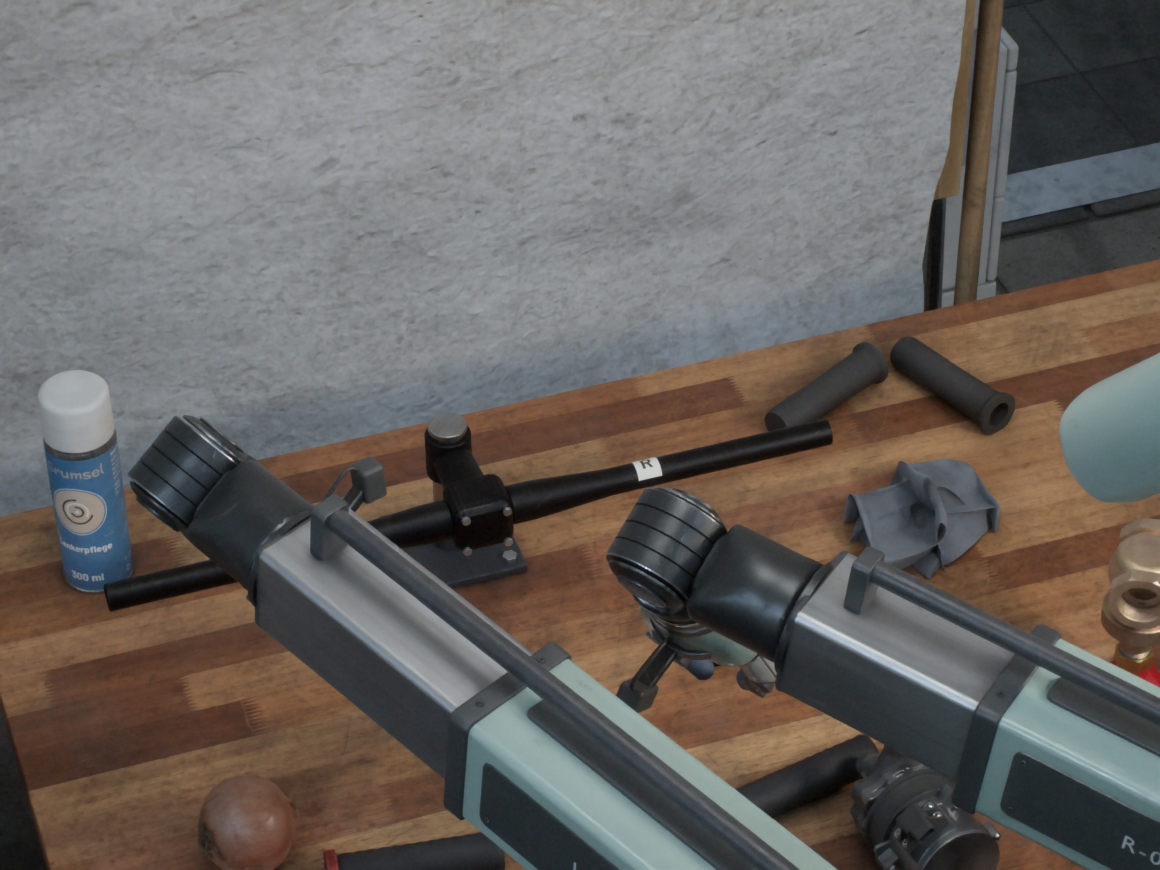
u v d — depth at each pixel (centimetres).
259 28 275.5
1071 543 264.7
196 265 293.4
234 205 289.6
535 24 285.8
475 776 185.2
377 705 191.3
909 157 317.3
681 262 316.0
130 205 285.6
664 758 182.7
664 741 183.6
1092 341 285.5
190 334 299.3
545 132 296.2
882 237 323.7
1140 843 182.4
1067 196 445.7
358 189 293.3
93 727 248.7
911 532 264.0
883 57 305.9
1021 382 281.1
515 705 184.7
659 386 280.9
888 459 273.1
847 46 303.3
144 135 280.6
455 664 187.6
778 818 240.9
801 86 305.0
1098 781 181.5
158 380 302.4
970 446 274.4
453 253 303.0
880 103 310.8
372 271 301.2
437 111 290.1
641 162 303.1
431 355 310.9
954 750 187.7
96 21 268.0
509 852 186.7
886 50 305.3
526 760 181.8
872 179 317.8
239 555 195.6
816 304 326.3
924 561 262.0
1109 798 181.6
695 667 219.2
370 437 275.7
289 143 286.7
